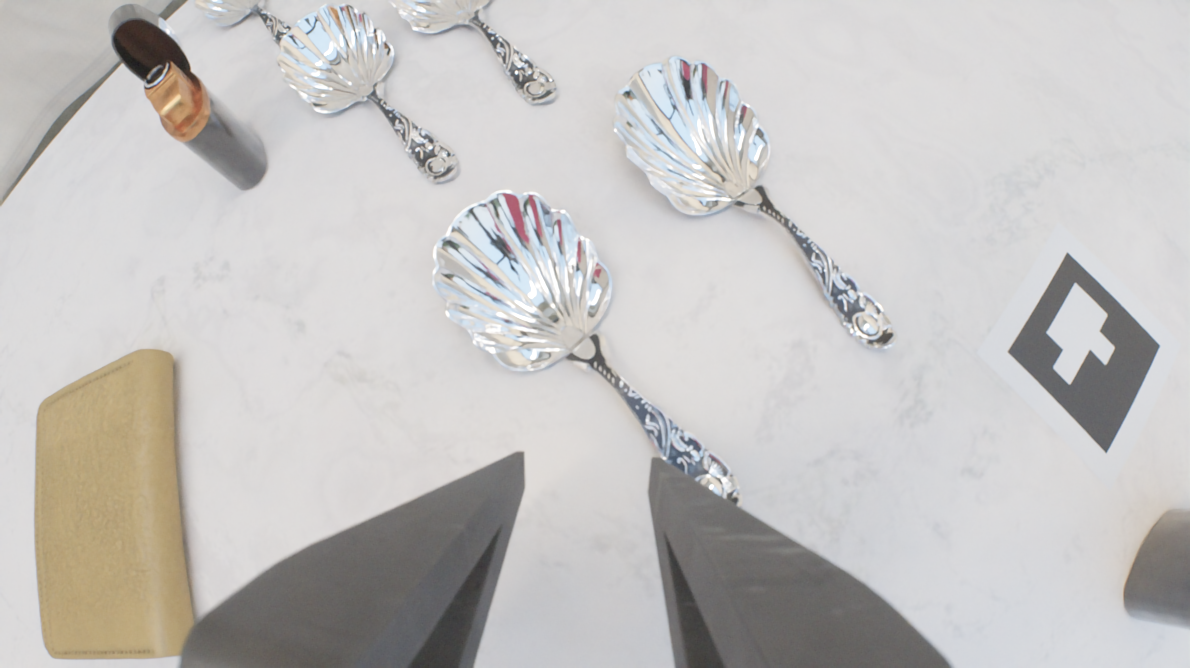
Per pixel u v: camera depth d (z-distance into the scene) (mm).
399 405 175
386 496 167
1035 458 141
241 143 196
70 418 175
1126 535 128
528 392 170
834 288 163
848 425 154
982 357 153
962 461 145
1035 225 162
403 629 57
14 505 188
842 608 57
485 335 168
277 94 229
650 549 152
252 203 210
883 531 144
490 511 93
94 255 222
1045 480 139
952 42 188
